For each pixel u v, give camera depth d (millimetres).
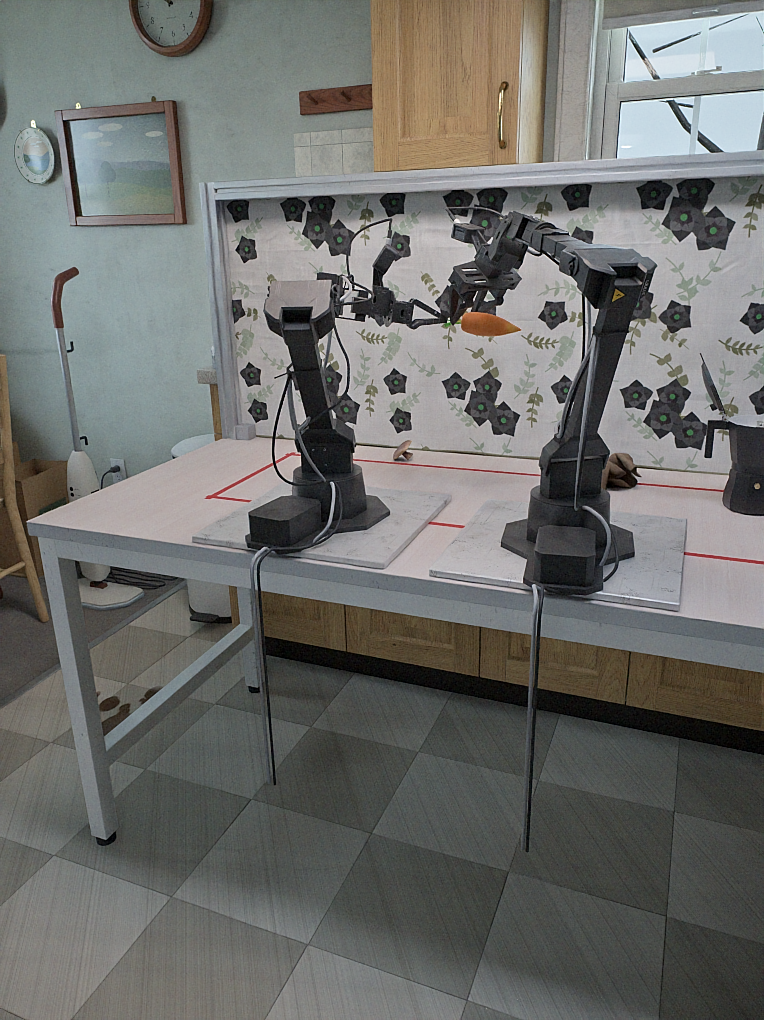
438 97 1933
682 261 1519
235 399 1986
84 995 1346
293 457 1819
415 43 1914
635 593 1062
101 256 2851
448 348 1756
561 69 2075
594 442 1161
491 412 1766
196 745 2010
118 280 2856
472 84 1894
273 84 2405
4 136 2847
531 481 1599
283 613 2292
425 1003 1317
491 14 1830
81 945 1442
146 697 2225
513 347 1695
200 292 2739
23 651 2499
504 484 1584
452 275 1348
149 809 1786
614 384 1642
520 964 1384
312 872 1597
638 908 1495
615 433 1675
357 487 1348
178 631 2605
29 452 3308
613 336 1049
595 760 1916
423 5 1880
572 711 2086
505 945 1422
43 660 2441
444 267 1701
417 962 1393
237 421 2005
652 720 2005
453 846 1656
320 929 1465
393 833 1696
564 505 1166
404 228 1706
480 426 1790
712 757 1917
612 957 1393
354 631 2204
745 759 1907
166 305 2810
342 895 1539
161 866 1621
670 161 1433
